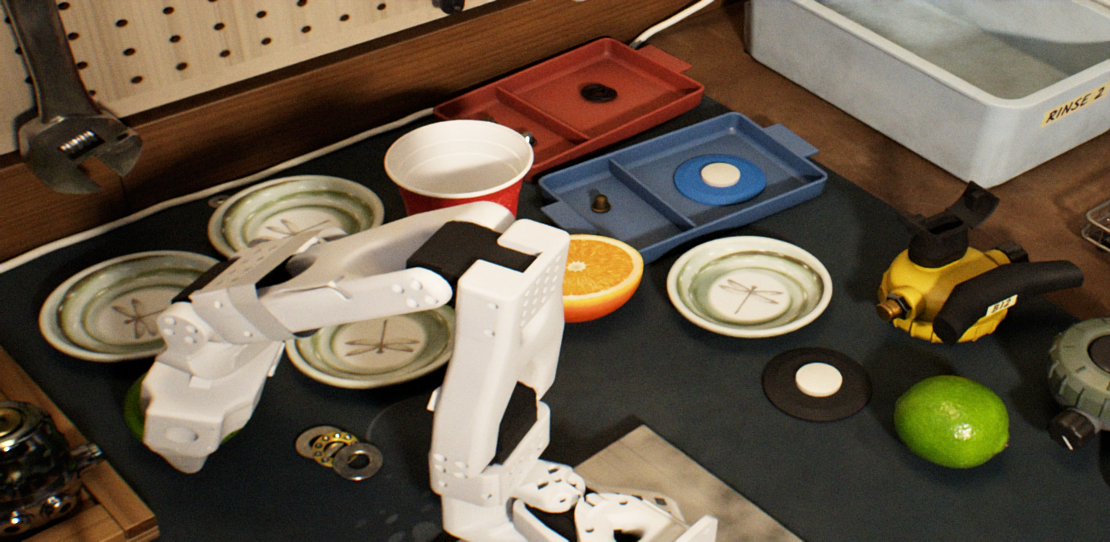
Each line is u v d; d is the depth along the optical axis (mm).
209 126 975
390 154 895
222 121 980
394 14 1018
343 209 984
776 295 942
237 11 932
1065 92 1022
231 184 1004
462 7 1012
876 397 887
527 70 1118
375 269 664
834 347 919
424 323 901
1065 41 1148
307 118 1026
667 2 1206
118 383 859
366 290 623
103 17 875
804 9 1107
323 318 646
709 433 854
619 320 925
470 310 609
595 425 853
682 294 928
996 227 1034
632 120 1073
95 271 906
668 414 864
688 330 922
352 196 987
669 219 1003
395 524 789
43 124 843
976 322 917
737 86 1159
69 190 873
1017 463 853
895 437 862
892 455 850
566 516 715
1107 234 1016
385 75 1049
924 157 1092
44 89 830
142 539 769
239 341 677
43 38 812
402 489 808
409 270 612
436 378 876
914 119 1076
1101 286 990
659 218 1006
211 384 735
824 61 1121
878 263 988
